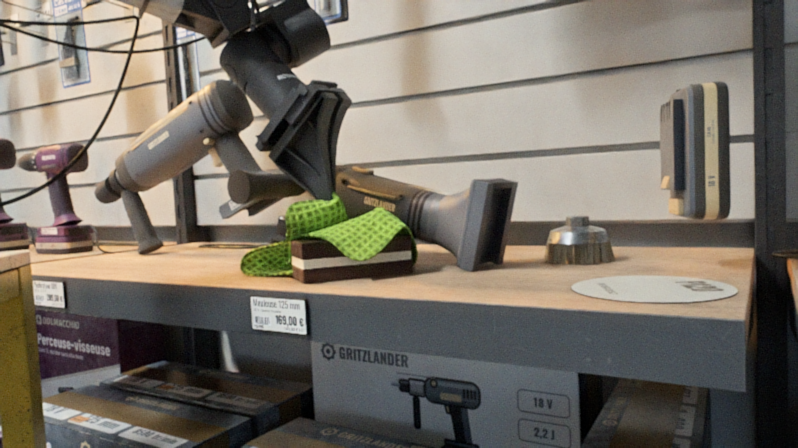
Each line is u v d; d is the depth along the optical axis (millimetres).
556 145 836
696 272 569
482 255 681
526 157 872
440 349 490
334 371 864
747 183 722
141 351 1175
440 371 774
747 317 420
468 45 892
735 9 715
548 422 705
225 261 853
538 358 448
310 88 622
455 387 764
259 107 668
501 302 472
